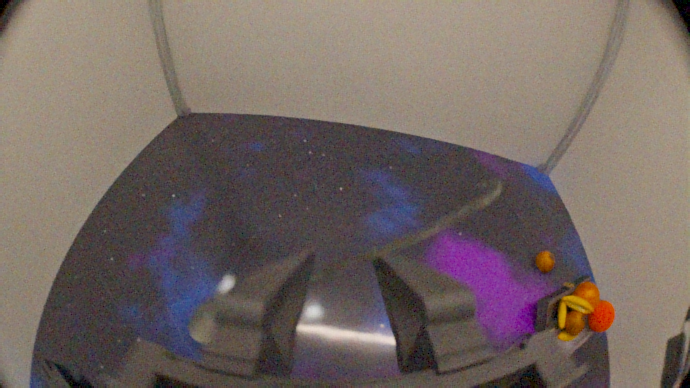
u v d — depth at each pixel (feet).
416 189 1.746
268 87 2.103
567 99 1.466
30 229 0.578
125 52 1.248
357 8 1.432
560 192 1.900
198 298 1.059
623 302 0.747
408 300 0.261
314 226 1.454
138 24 1.230
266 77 2.017
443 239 1.449
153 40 1.531
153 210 1.410
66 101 0.794
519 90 1.620
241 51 1.807
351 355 0.960
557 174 1.968
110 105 1.313
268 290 0.249
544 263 1.253
